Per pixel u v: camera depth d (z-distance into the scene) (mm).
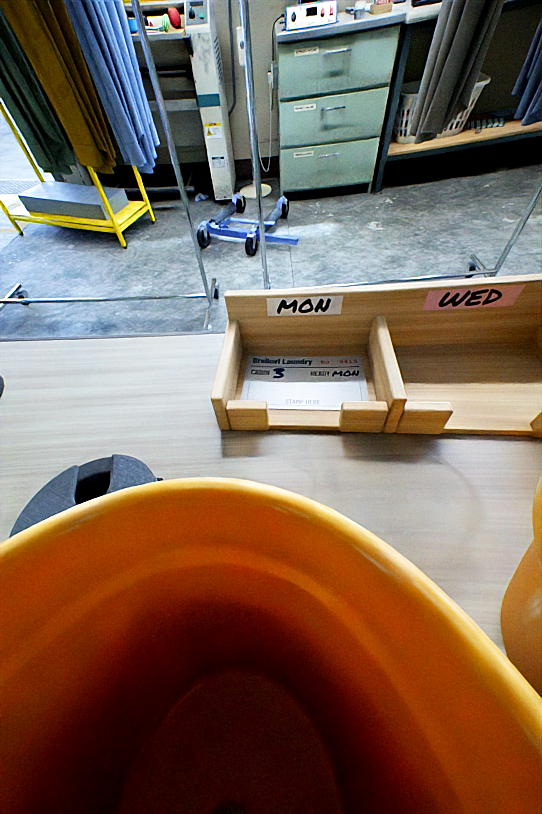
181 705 149
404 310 264
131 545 96
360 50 2289
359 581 81
